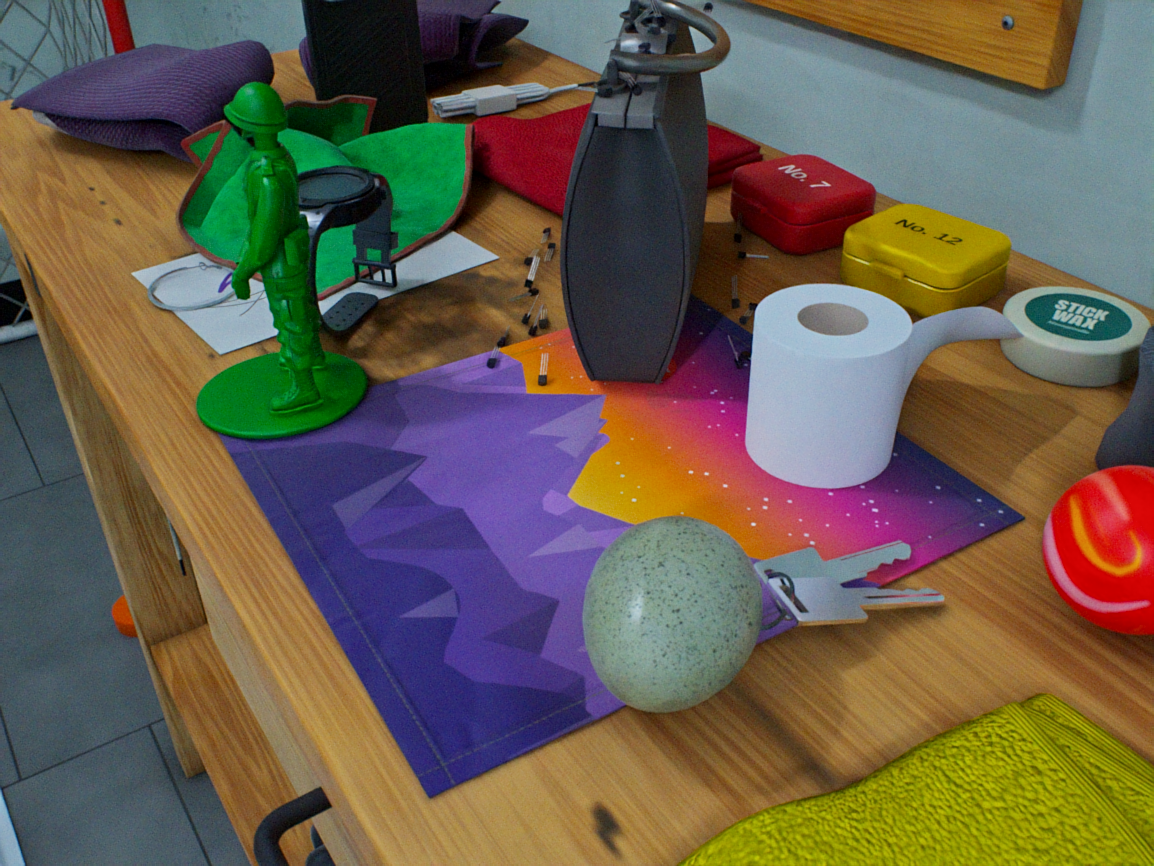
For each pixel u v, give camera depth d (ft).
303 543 1.500
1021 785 1.090
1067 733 1.157
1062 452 1.653
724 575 1.168
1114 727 1.226
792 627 1.357
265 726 1.840
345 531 1.520
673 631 1.115
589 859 1.102
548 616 1.377
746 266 2.183
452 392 1.808
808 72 2.569
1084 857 1.021
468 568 1.453
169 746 4.575
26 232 2.377
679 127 1.664
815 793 1.162
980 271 1.961
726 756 1.203
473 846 1.116
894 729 1.229
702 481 1.599
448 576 1.441
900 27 2.217
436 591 1.417
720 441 1.681
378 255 2.224
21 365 7.140
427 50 2.994
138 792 4.389
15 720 4.703
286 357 1.689
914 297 1.978
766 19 2.628
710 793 1.164
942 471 1.609
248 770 3.577
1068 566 1.284
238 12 5.924
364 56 2.701
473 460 1.651
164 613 4.011
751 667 1.309
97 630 5.140
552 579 1.432
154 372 1.889
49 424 6.569
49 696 4.811
